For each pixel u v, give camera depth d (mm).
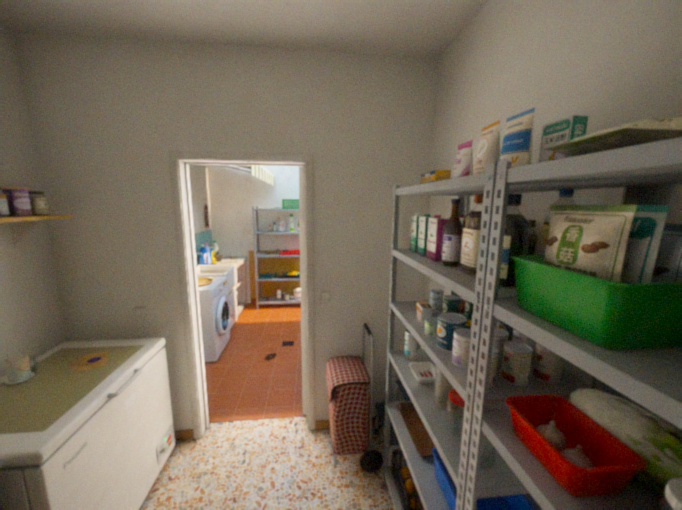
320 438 2264
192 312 2103
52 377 1530
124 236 1957
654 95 741
